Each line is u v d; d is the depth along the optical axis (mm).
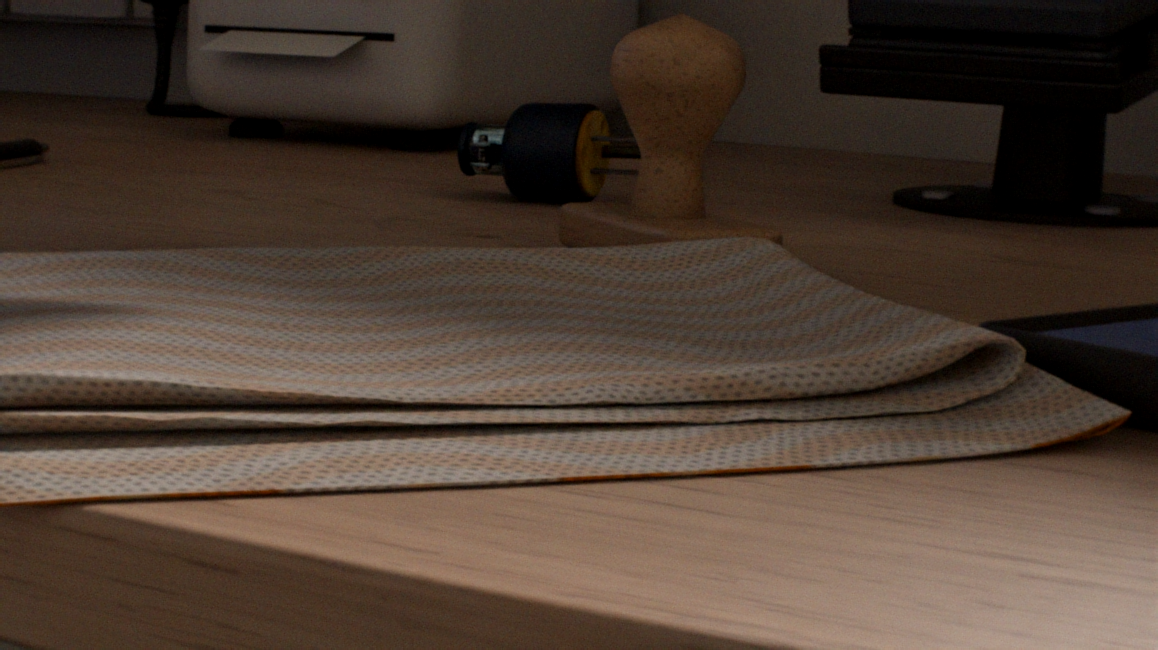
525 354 359
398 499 282
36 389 306
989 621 236
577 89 899
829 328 378
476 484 290
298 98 842
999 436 328
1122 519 285
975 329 350
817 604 241
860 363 341
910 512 285
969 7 614
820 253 563
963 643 228
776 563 258
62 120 947
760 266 438
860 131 926
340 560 253
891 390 350
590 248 457
